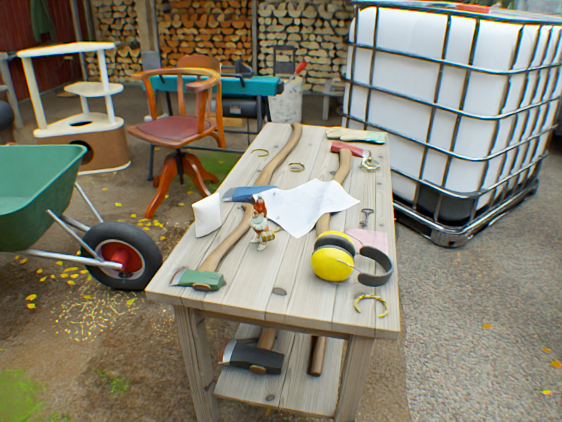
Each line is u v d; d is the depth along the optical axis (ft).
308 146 5.283
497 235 7.373
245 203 3.957
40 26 15.105
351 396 3.222
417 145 6.834
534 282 6.185
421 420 4.191
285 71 12.146
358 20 6.894
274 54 11.927
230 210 3.838
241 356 3.992
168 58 16.437
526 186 8.337
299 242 3.399
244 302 2.769
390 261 3.007
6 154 5.887
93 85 9.358
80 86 9.308
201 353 3.341
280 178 4.447
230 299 2.792
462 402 4.365
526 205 8.406
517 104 6.213
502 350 5.007
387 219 3.736
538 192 8.962
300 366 4.082
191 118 7.827
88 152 10.450
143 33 11.293
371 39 6.861
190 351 3.344
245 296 2.821
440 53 5.911
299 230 3.553
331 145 5.053
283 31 15.281
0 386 4.368
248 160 4.861
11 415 4.057
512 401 4.338
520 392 4.437
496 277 6.306
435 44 5.928
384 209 3.895
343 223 3.666
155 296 2.865
